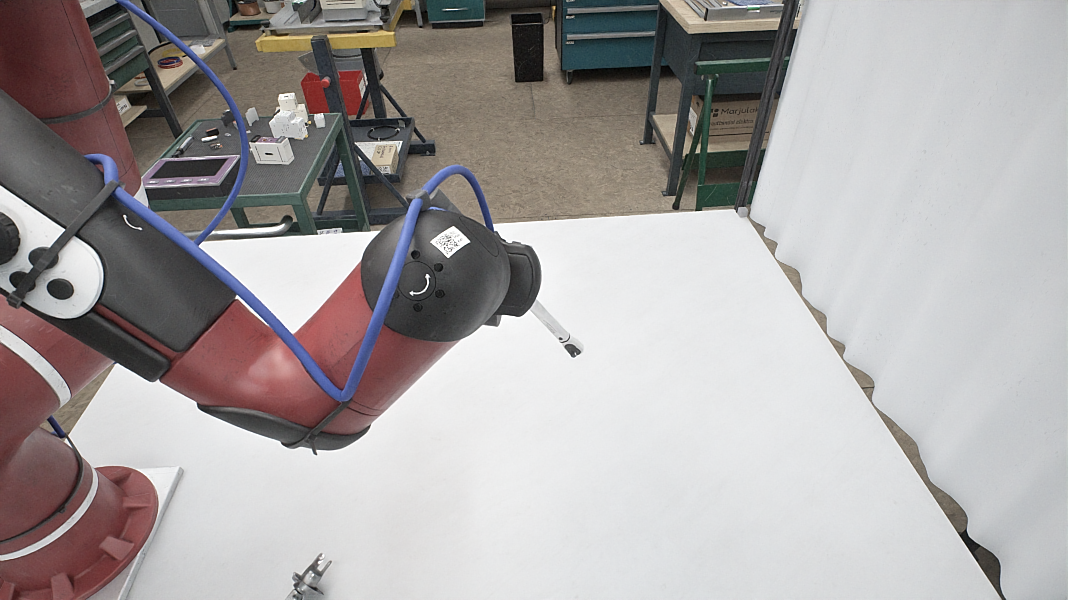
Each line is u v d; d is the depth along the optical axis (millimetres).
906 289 835
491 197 3026
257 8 5586
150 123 3907
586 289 1141
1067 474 608
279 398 359
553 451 853
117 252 321
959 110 716
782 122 1152
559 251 1242
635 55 4073
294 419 366
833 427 872
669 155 2942
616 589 699
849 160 956
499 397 935
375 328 309
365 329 355
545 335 1043
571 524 765
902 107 811
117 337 324
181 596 707
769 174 1227
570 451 852
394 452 859
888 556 721
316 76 3915
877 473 811
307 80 3887
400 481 822
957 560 715
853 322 971
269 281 1189
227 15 5657
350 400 362
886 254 873
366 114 3924
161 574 729
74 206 312
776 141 1181
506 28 5413
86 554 704
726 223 1308
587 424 889
